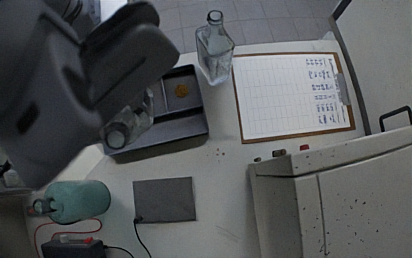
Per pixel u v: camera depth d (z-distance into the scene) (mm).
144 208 550
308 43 611
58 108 112
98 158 573
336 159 257
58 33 124
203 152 574
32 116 110
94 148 576
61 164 119
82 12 683
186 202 552
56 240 517
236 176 566
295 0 1627
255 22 1595
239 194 560
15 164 113
